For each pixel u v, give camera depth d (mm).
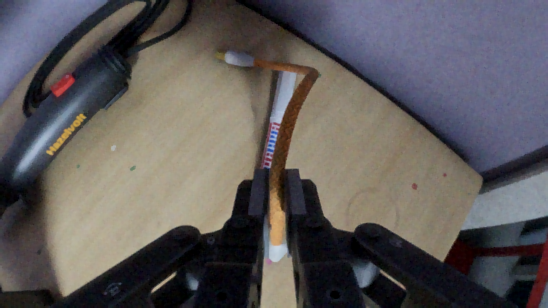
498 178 193
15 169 147
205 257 74
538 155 146
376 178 192
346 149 199
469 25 129
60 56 225
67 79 161
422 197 187
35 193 178
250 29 238
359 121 207
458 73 161
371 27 188
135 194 183
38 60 231
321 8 208
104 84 179
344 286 53
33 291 133
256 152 196
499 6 104
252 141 199
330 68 224
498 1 102
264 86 216
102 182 185
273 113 194
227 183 188
